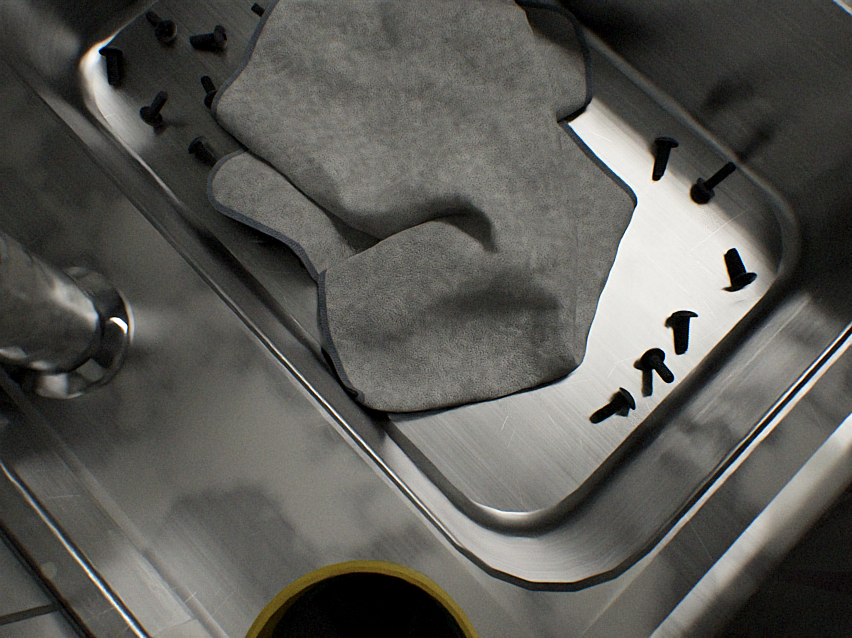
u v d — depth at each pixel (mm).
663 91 459
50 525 239
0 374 298
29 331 246
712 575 279
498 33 436
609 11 449
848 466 287
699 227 442
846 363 298
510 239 385
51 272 254
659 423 409
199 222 444
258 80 456
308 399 296
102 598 233
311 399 296
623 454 408
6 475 243
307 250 418
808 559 381
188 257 313
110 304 296
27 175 319
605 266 423
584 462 410
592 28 469
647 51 448
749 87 410
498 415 416
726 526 283
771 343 367
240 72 458
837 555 359
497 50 437
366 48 453
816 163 410
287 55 455
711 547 282
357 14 456
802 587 361
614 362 423
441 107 443
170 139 457
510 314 411
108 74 461
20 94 329
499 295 399
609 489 382
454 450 412
